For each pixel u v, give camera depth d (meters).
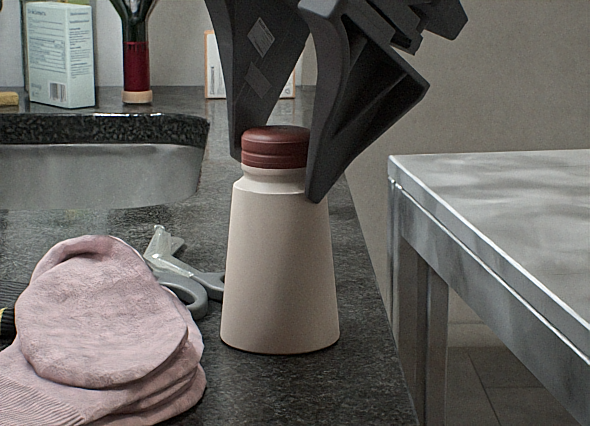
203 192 1.078
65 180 1.465
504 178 0.991
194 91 1.595
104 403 0.602
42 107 1.484
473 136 3.418
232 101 0.705
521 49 3.373
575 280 0.738
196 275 0.821
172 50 1.632
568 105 3.406
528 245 0.809
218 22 0.688
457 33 0.755
